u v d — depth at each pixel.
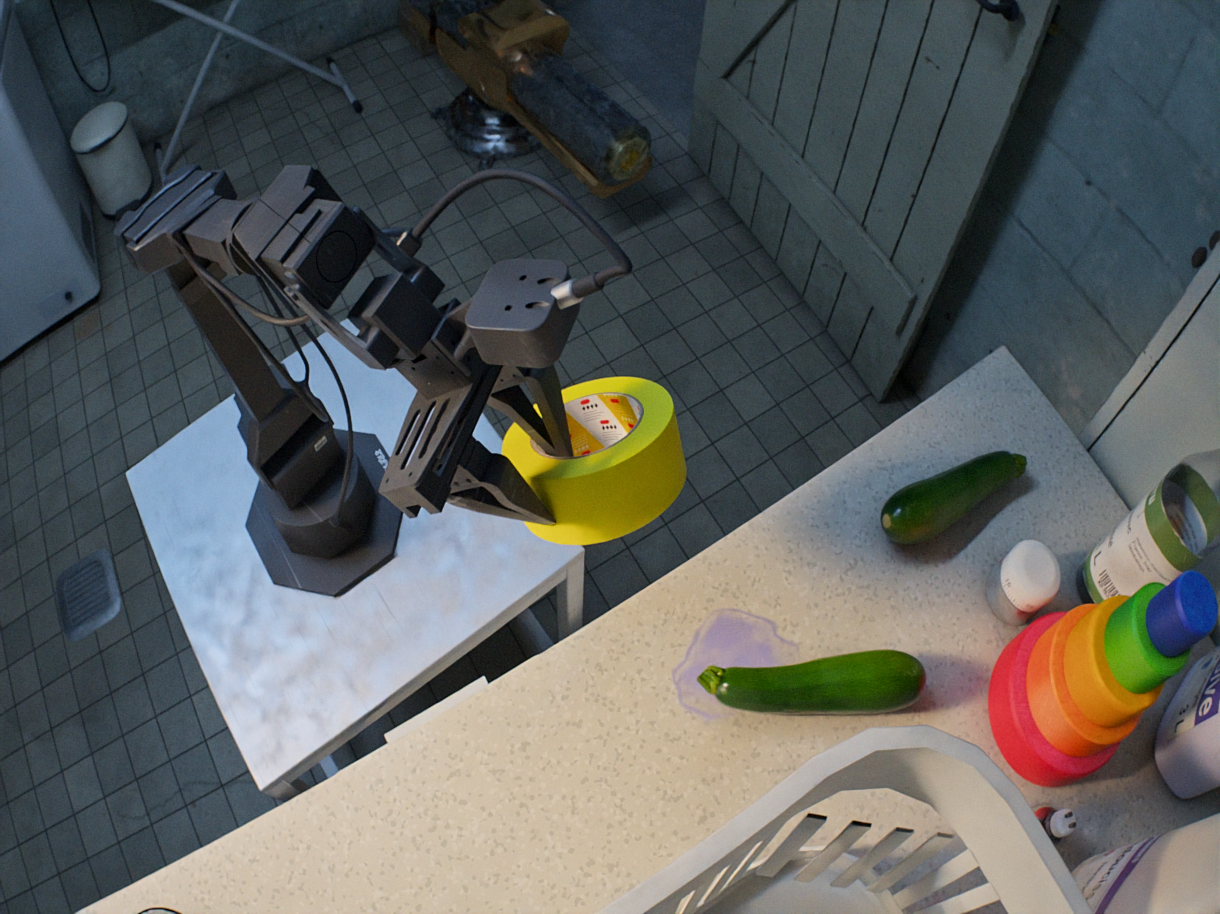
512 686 0.666
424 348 0.432
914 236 1.555
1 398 1.838
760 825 0.412
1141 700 0.522
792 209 1.932
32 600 1.571
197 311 0.691
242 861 0.577
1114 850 0.546
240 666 0.855
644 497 0.521
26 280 1.750
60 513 1.684
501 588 0.919
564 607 1.066
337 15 2.458
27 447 1.767
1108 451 0.789
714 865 0.410
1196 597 0.461
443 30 2.185
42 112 1.723
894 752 0.437
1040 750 0.598
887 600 0.713
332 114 2.385
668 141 2.345
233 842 0.584
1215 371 0.609
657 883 0.396
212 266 0.682
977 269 1.573
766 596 0.712
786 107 1.776
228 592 0.897
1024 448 0.799
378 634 0.886
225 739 1.474
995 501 0.767
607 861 0.600
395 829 0.603
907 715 0.662
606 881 0.593
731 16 1.773
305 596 0.901
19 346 1.870
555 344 0.392
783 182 1.884
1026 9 1.036
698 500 1.779
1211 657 0.631
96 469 1.748
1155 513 0.586
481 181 0.379
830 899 0.583
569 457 0.524
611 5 2.733
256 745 0.814
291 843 0.589
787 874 0.594
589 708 0.660
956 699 0.669
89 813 1.359
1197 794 0.589
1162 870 0.424
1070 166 1.226
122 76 2.087
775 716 0.661
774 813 0.415
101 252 2.099
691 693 0.669
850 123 1.592
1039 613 0.709
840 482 0.770
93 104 2.081
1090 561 0.696
